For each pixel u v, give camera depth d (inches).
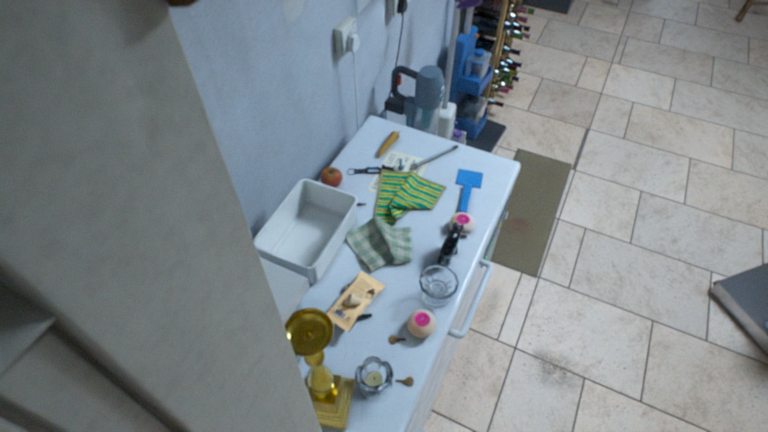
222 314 6.72
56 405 4.76
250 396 8.60
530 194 102.87
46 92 3.44
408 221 55.43
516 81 128.70
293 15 48.33
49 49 3.36
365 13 62.43
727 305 85.50
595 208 100.92
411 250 52.49
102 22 3.64
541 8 152.76
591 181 105.80
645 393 76.74
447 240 49.79
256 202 54.34
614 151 111.88
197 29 37.63
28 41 3.22
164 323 5.60
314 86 57.04
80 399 5.03
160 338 5.63
